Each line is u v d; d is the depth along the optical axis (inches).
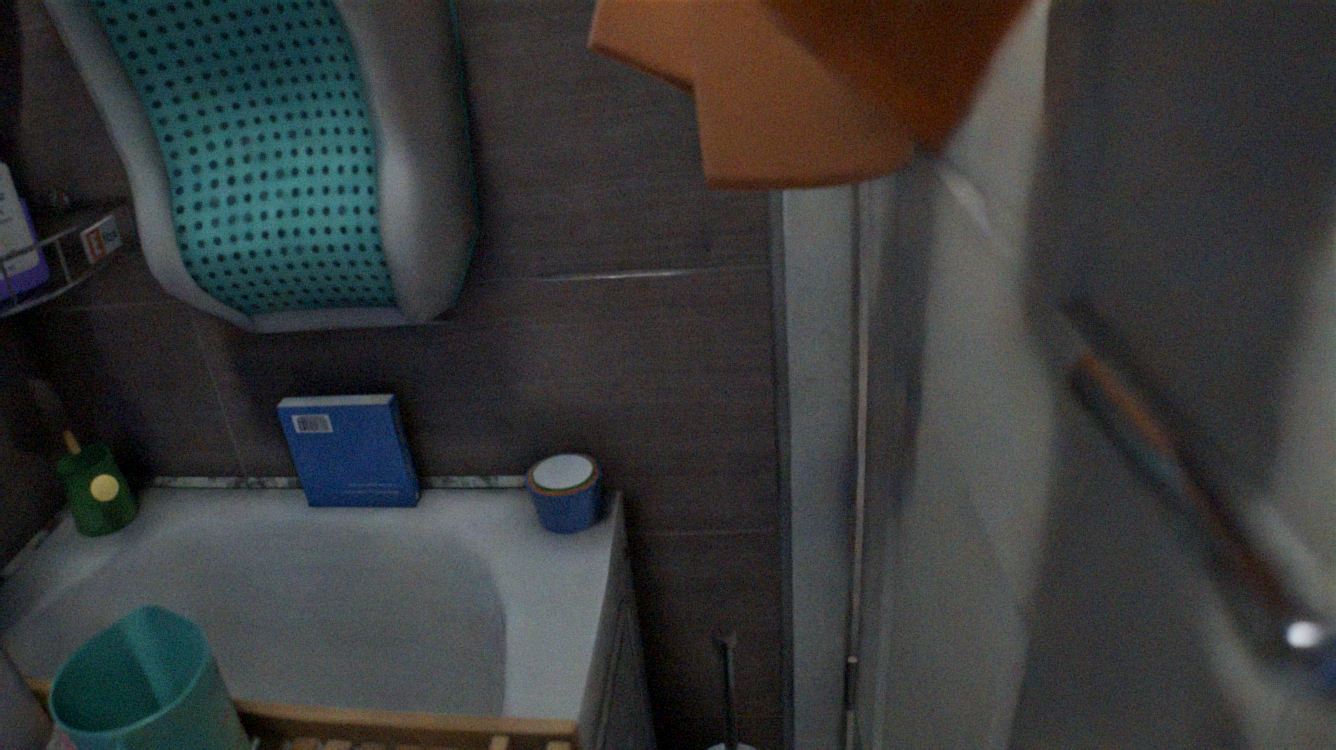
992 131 18.51
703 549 41.23
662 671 45.18
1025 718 19.80
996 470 20.19
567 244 34.83
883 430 33.37
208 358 38.60
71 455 38.87
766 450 38.47
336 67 28.88
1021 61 16.34
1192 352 11.89
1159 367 12.92
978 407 21.30
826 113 21.61
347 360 38.04
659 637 44.06
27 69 32.79
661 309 35.81
